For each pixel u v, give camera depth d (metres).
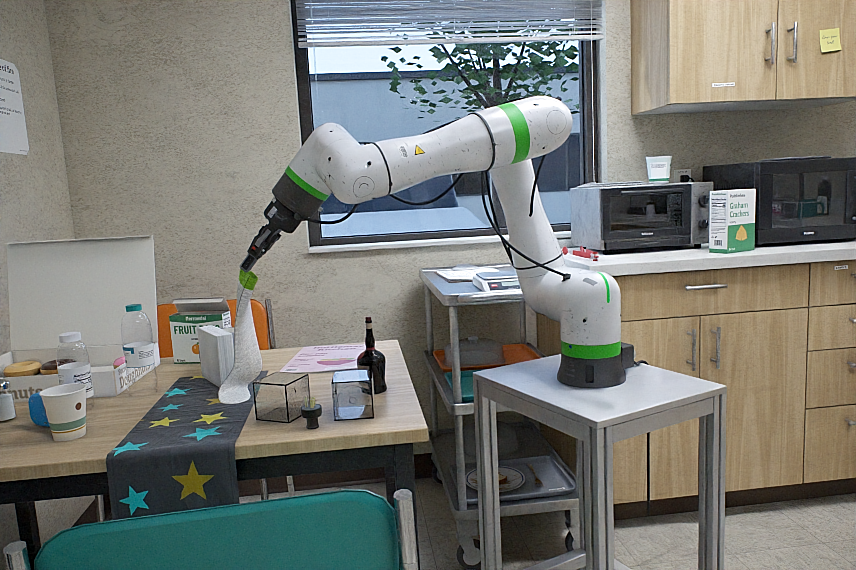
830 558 2.020
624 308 2.122
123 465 1.145
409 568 0.792
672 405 1.369
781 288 2.180
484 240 2.616
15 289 1.777
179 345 1.778
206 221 2.497
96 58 2.372
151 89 2.409
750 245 2.235
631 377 1.544
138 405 1.434
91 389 1.429
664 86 2.353
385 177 1.257
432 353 2.587
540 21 2.526
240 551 0.760
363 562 0.799
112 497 1.149
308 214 1.381
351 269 2.589
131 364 1.486
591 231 2.388
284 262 2.554
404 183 1.287
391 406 1.340
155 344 1.770
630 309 2.125
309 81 2.601
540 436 2.575
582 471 1.851
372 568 0.805
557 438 2.525
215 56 2.420
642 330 2.140
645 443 2.197
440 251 2.623
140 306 1.495
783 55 2.354
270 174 2.502
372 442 1.199
